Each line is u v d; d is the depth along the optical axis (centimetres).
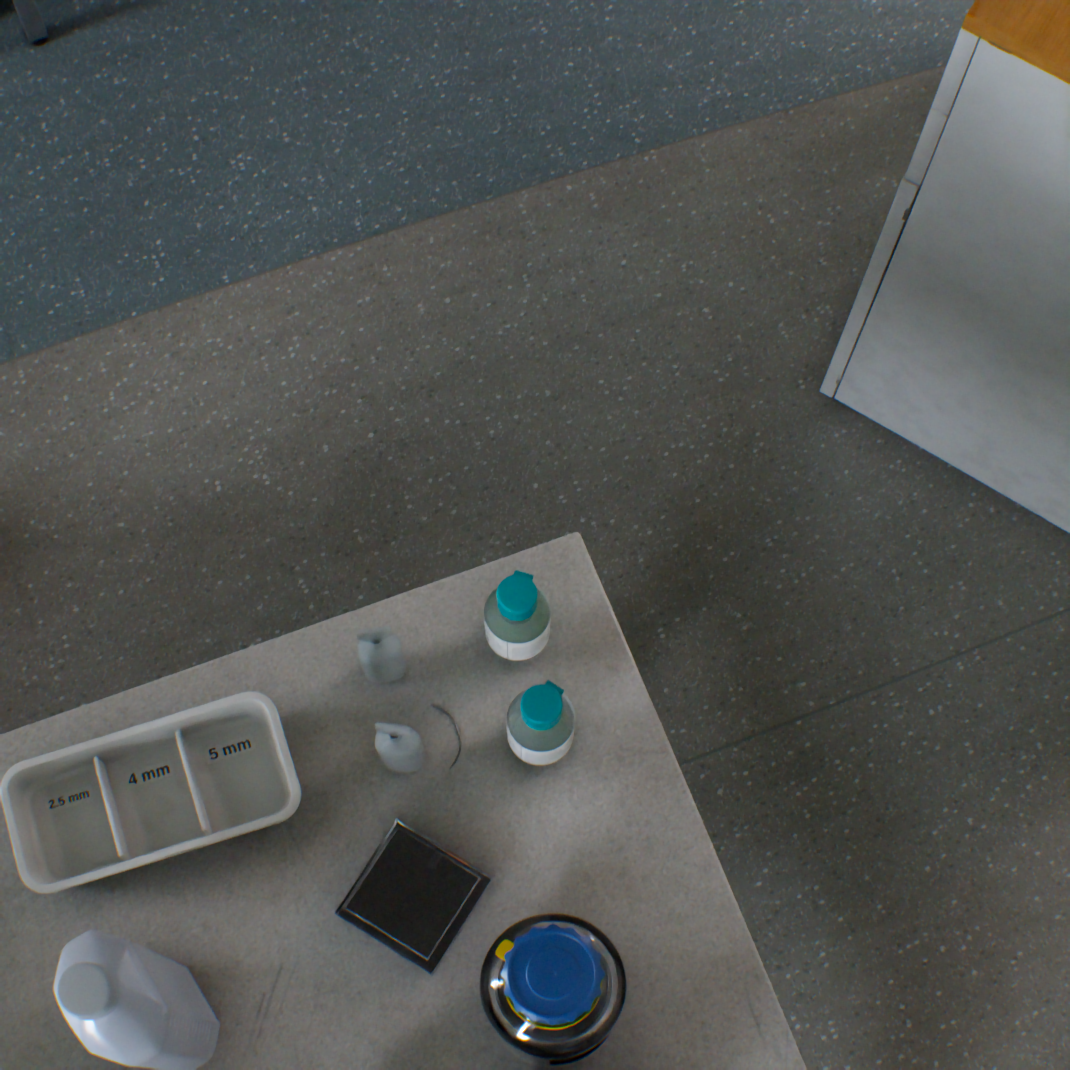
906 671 189.0
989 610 191.9
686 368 205.0
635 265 211.0
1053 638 190.3
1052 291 156.4
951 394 184.9
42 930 100.2
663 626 191.6
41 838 102.3
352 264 211.5
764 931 177.4
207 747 104.6
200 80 224.2
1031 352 167.7
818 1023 173.2
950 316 171.4
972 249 158.8
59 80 224.8
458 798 103.5
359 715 105.7
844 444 200.6
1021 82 133.6
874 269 172.6
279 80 223.8
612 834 102.5
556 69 223.9
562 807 103.2
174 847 99.4
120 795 103.4
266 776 103.8
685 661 189.9
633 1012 98.0
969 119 142.1
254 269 211.5
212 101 222.6
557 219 213.9
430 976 99.0
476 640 107.6
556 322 207.8
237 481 199.5
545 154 218.1
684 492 198.3
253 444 201.5
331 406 203.4
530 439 201.3
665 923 100.2
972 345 173.6
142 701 106.2
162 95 223.2
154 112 222.1
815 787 183.8
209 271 211.5
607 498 198.1
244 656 107.4
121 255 212.7
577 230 213.2
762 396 203.3
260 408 203.4
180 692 106.4
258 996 98.6
